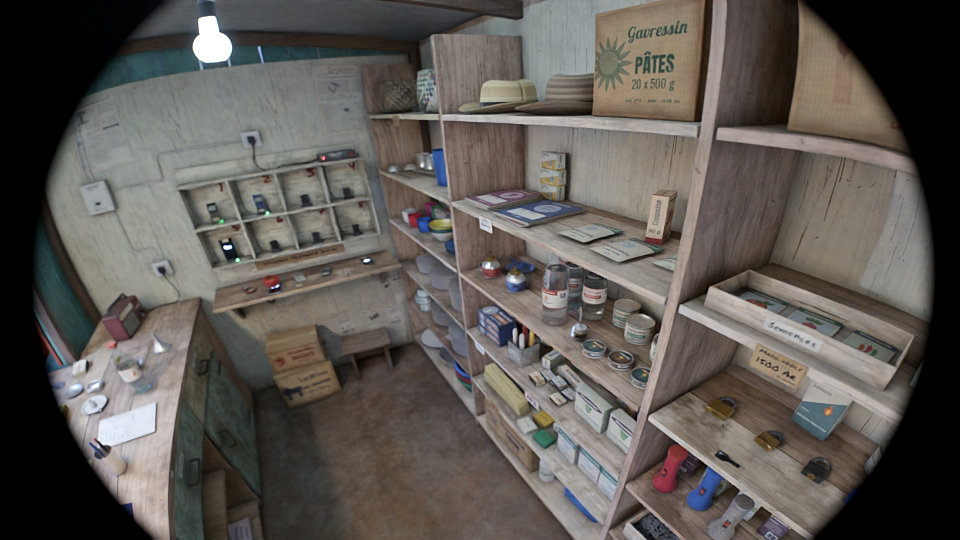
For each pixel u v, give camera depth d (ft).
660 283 2.445
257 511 5.166
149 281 6.149
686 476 3.257
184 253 6.262
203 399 4.858
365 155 7.049
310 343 7.238
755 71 1.674
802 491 1.987
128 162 5.260
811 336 1.656
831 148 1.285
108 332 5.469
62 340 4.452
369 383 8.201
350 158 6.634
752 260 2.494
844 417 2.398
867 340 1.674
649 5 1.871
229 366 7.019
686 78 1.864
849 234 2.124
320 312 8.013
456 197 4.672
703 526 2.793
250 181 6.274
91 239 5.408
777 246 2.567
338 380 8.173
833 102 1.309
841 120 1.309
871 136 1.223
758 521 2.742
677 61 1.870
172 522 2.686
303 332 7.565
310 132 6.424
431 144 7.361
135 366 4.040
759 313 1.869
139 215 5.663
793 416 2.499
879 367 1.396
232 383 6.548
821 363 1.623
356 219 7.470
